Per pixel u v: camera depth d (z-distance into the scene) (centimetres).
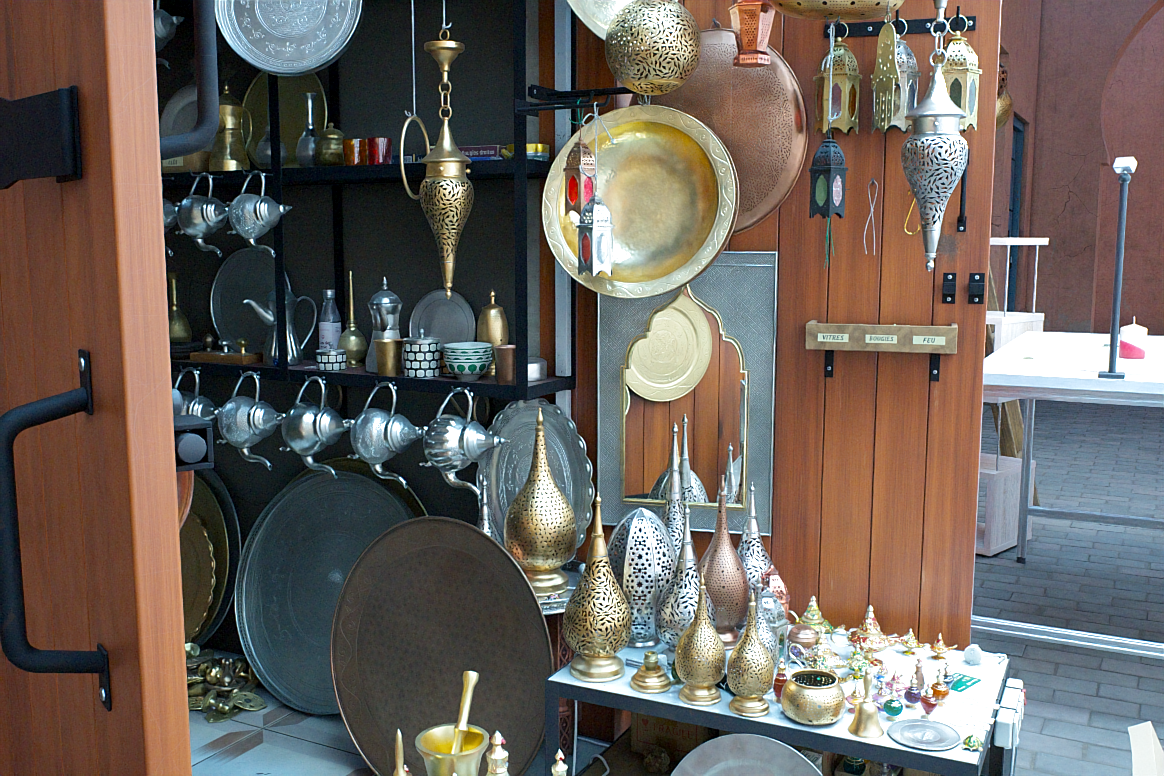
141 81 48.9
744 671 202.9
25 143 56.0
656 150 232.0
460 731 106.2
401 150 234.4
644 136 231.0
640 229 233.1
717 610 225.7
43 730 75.9
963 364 232.0
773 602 215.3
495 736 98.5
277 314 270.7
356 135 280.6
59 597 66.9
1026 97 875.0
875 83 192.8
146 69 49.0
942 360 233.2
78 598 62.2
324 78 283.2
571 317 257.1
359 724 248.5
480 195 265.4
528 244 260.8
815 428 243.3
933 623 240.9
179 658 52.8
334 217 286.4
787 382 243.9
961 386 232.7
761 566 236.7
